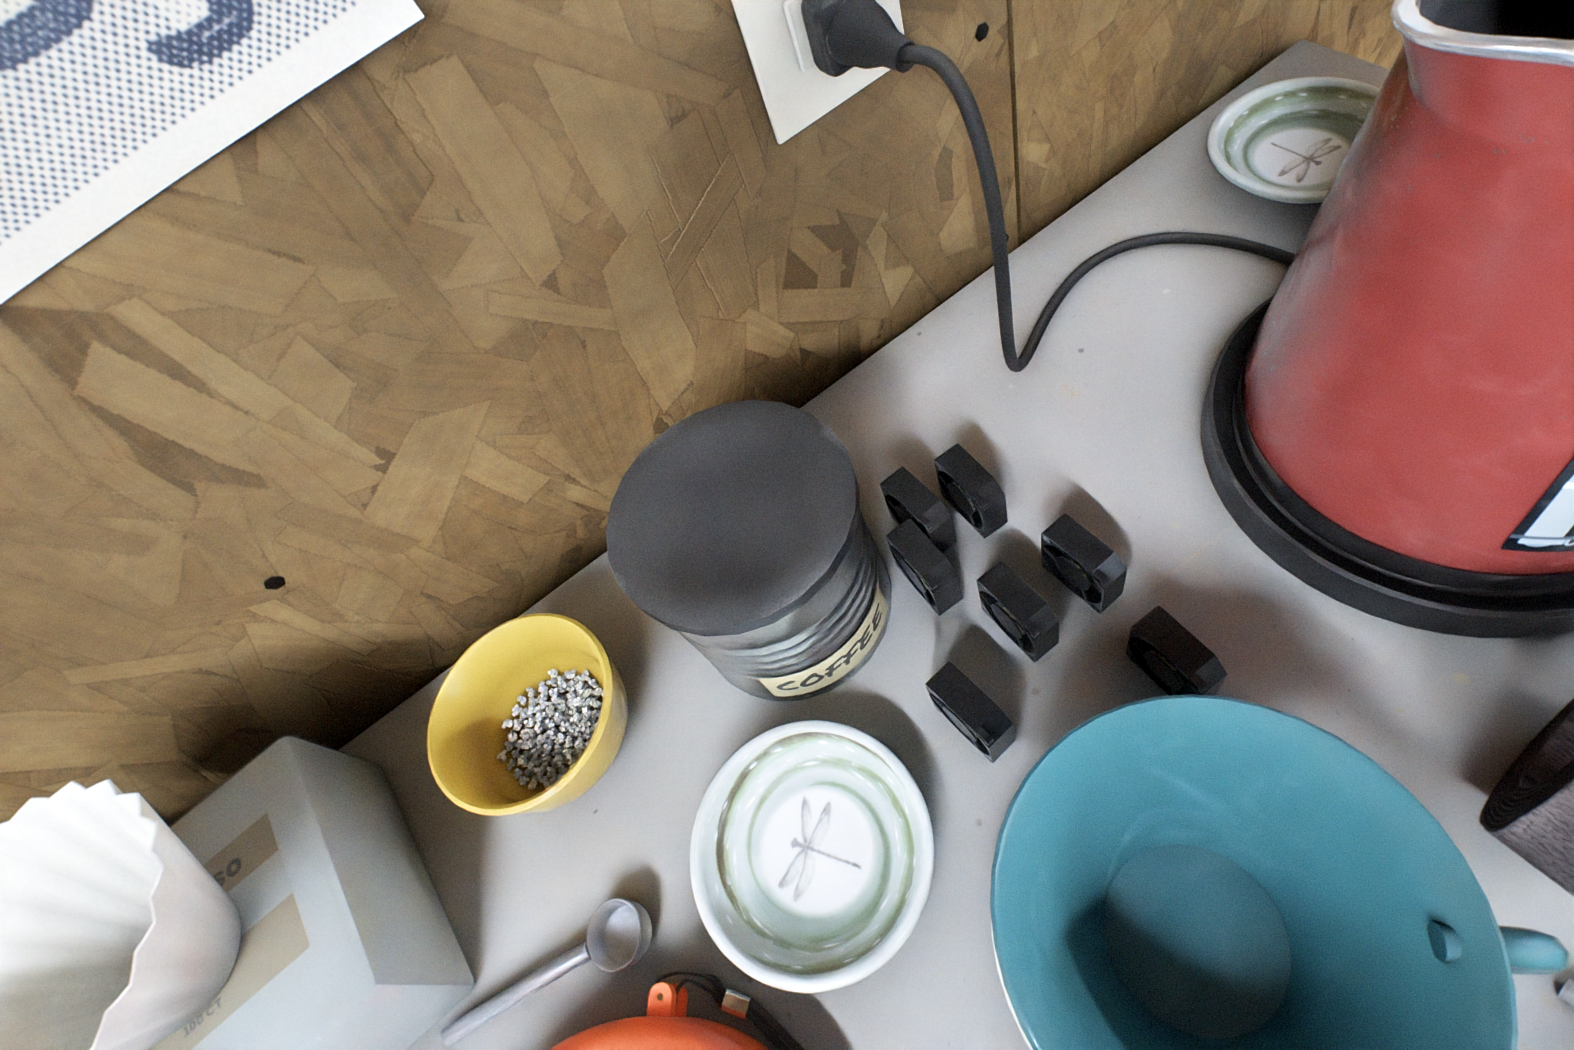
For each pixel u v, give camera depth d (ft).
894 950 0.947
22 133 0.689
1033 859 0.830
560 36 0.887
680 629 0.972
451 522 1.232
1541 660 0.997
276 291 0.888
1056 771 0.836
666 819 1.168
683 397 1.343
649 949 1.085
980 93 1.288
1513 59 0.601
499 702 1.253
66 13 0.660
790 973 0.967
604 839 1.176
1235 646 1.093
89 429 0.869
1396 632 1.053
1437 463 0.872
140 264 0.802
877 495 1.353
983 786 1.083
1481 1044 0.654
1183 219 1.488
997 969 0.920
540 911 1.147
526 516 1.312
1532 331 0.720
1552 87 0.603
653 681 1.284
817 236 1.285
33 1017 0.930
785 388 1.475
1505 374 0.761
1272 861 0.878
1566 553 0.905
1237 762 0.845
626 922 1.102
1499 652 1.012
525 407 1.175
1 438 0.828
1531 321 0.715
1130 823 0.916
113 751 1.147
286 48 0.749
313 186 0.844
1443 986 0.701
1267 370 1.053
